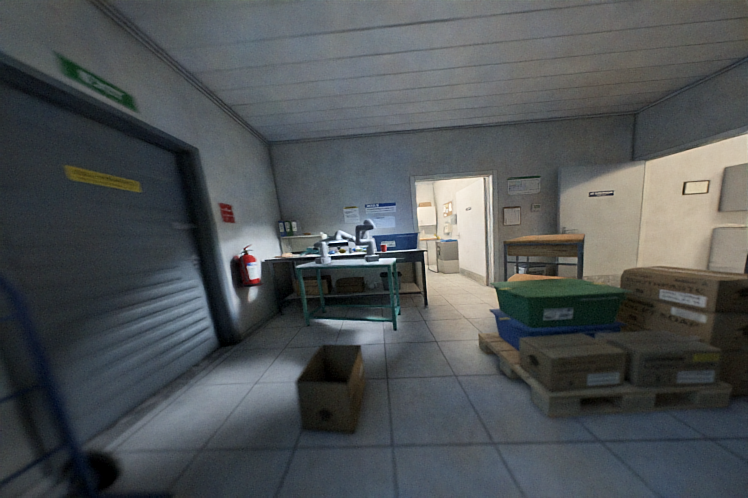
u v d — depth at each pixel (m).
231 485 0.747
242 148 2.197
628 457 0.755
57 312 0.908
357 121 2.396
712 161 2.638
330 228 2.927
